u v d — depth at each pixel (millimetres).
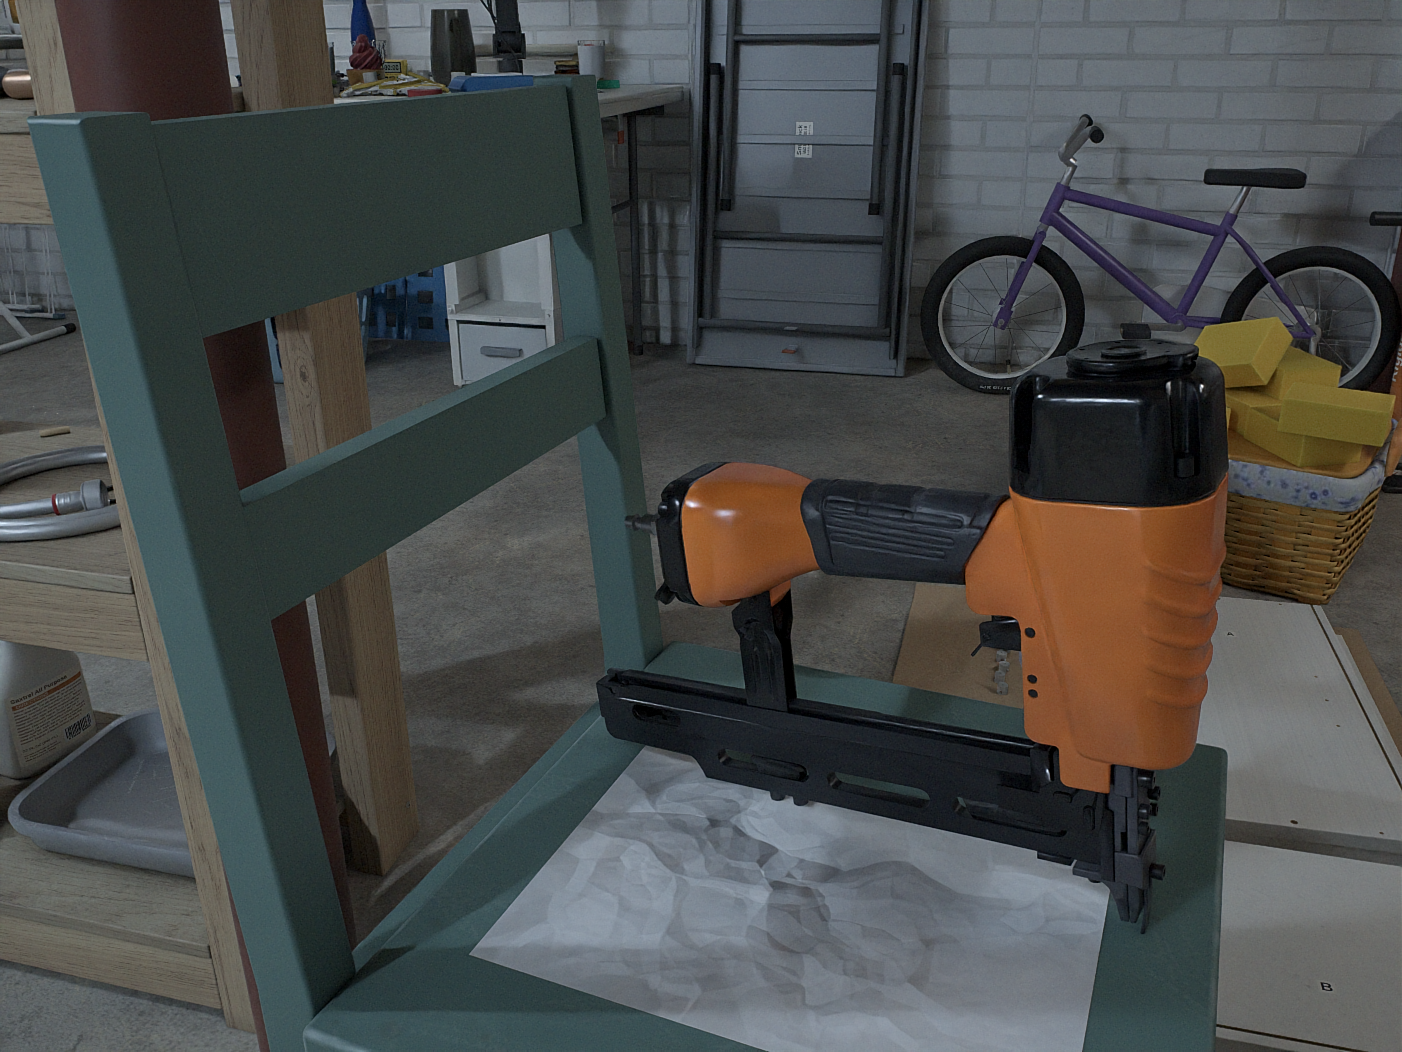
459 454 673
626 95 2858
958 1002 581
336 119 566
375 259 598
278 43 1032
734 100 3201
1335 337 3127
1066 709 588
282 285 541
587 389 802
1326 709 1555
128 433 485
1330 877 1256
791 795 724
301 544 562
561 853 690
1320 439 1895
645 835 704
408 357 3512
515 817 721
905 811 680
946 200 3253
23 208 869
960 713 826
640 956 612
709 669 886
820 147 3172
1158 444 504
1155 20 2963
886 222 3131
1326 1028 1067
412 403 3080
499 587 2064
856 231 3199
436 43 3184
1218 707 1562
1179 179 3082
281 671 548
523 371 730
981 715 824
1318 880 1252
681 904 649
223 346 752
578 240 791
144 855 1180
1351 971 1131
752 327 3290
